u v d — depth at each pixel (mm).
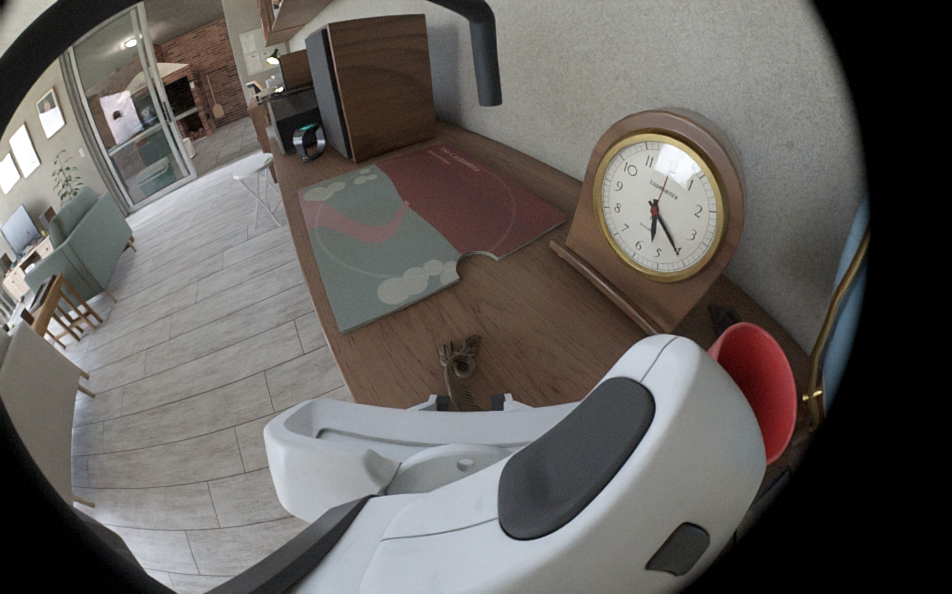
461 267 294
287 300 1246
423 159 505
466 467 72
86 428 442
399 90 498
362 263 309
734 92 128
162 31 2956
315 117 623
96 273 1062
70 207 937
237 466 591
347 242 341
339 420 118
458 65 557
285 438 81
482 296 260
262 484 553
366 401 188
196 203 2285
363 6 796
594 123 340
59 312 839
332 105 476
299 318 1156
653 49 202
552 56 349
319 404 134
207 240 1734
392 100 502
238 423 737
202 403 782
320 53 418
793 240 89
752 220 149
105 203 1354
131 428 577
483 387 188
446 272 285
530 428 98
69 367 515
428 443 97
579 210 240
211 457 596
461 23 480
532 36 360
